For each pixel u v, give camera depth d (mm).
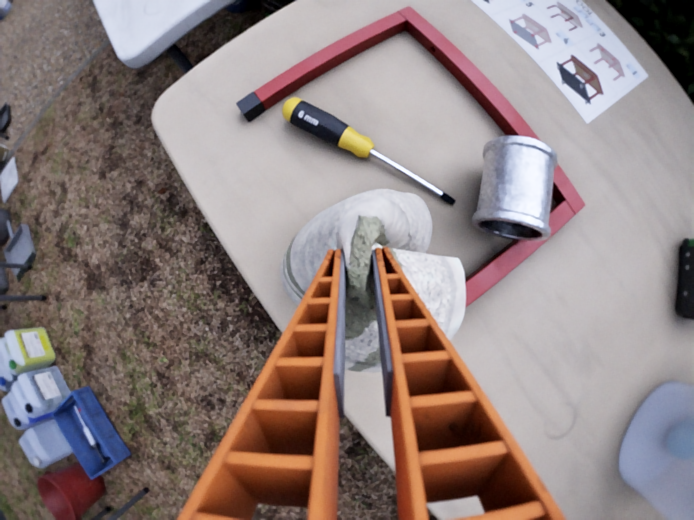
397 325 63
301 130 333
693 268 256
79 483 910
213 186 335
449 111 324
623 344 286
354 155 327
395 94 330
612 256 296
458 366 50
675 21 309
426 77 329
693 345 273
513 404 292
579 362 290
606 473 270
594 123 310
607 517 261
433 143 322
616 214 300
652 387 275
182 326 1086
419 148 322
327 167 328
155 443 1054
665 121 302
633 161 302
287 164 331
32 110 1289
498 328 301
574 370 289
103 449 1049
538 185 229
